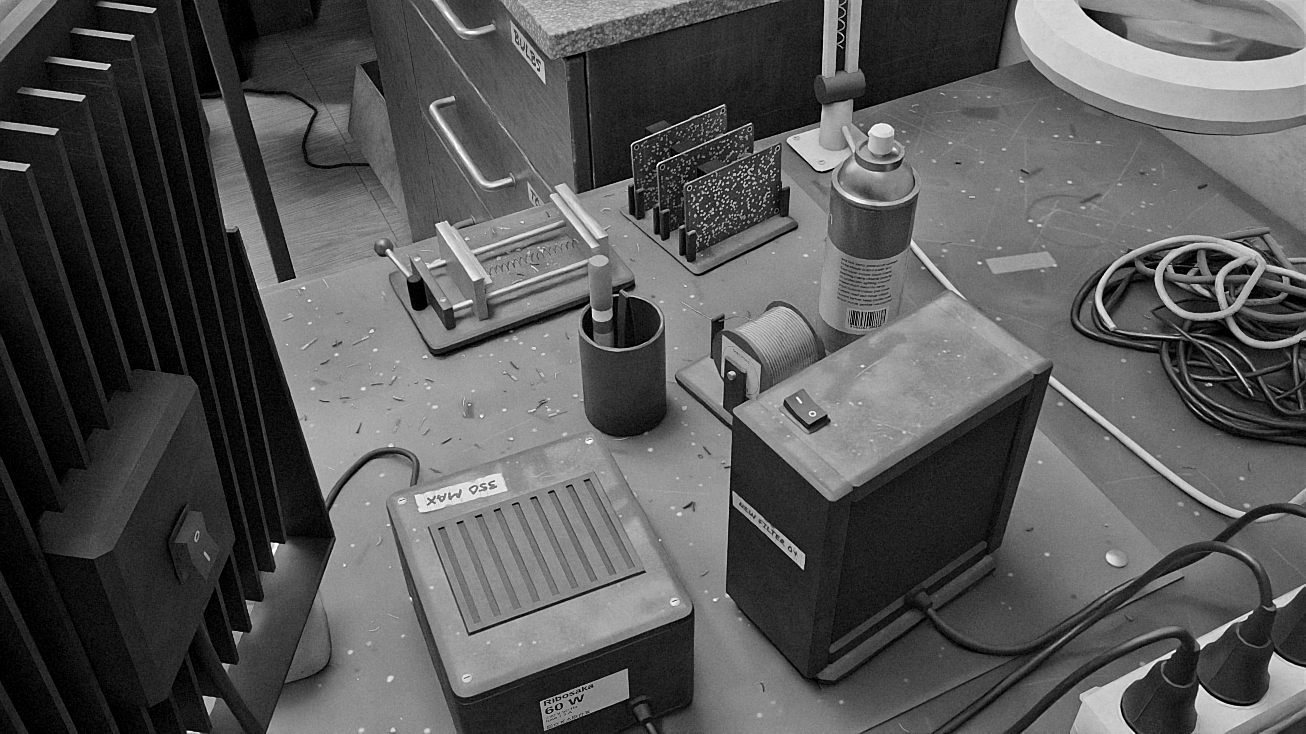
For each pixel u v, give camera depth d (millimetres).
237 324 483
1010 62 1323
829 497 609
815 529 633
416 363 937
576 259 1006
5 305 323
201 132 421
